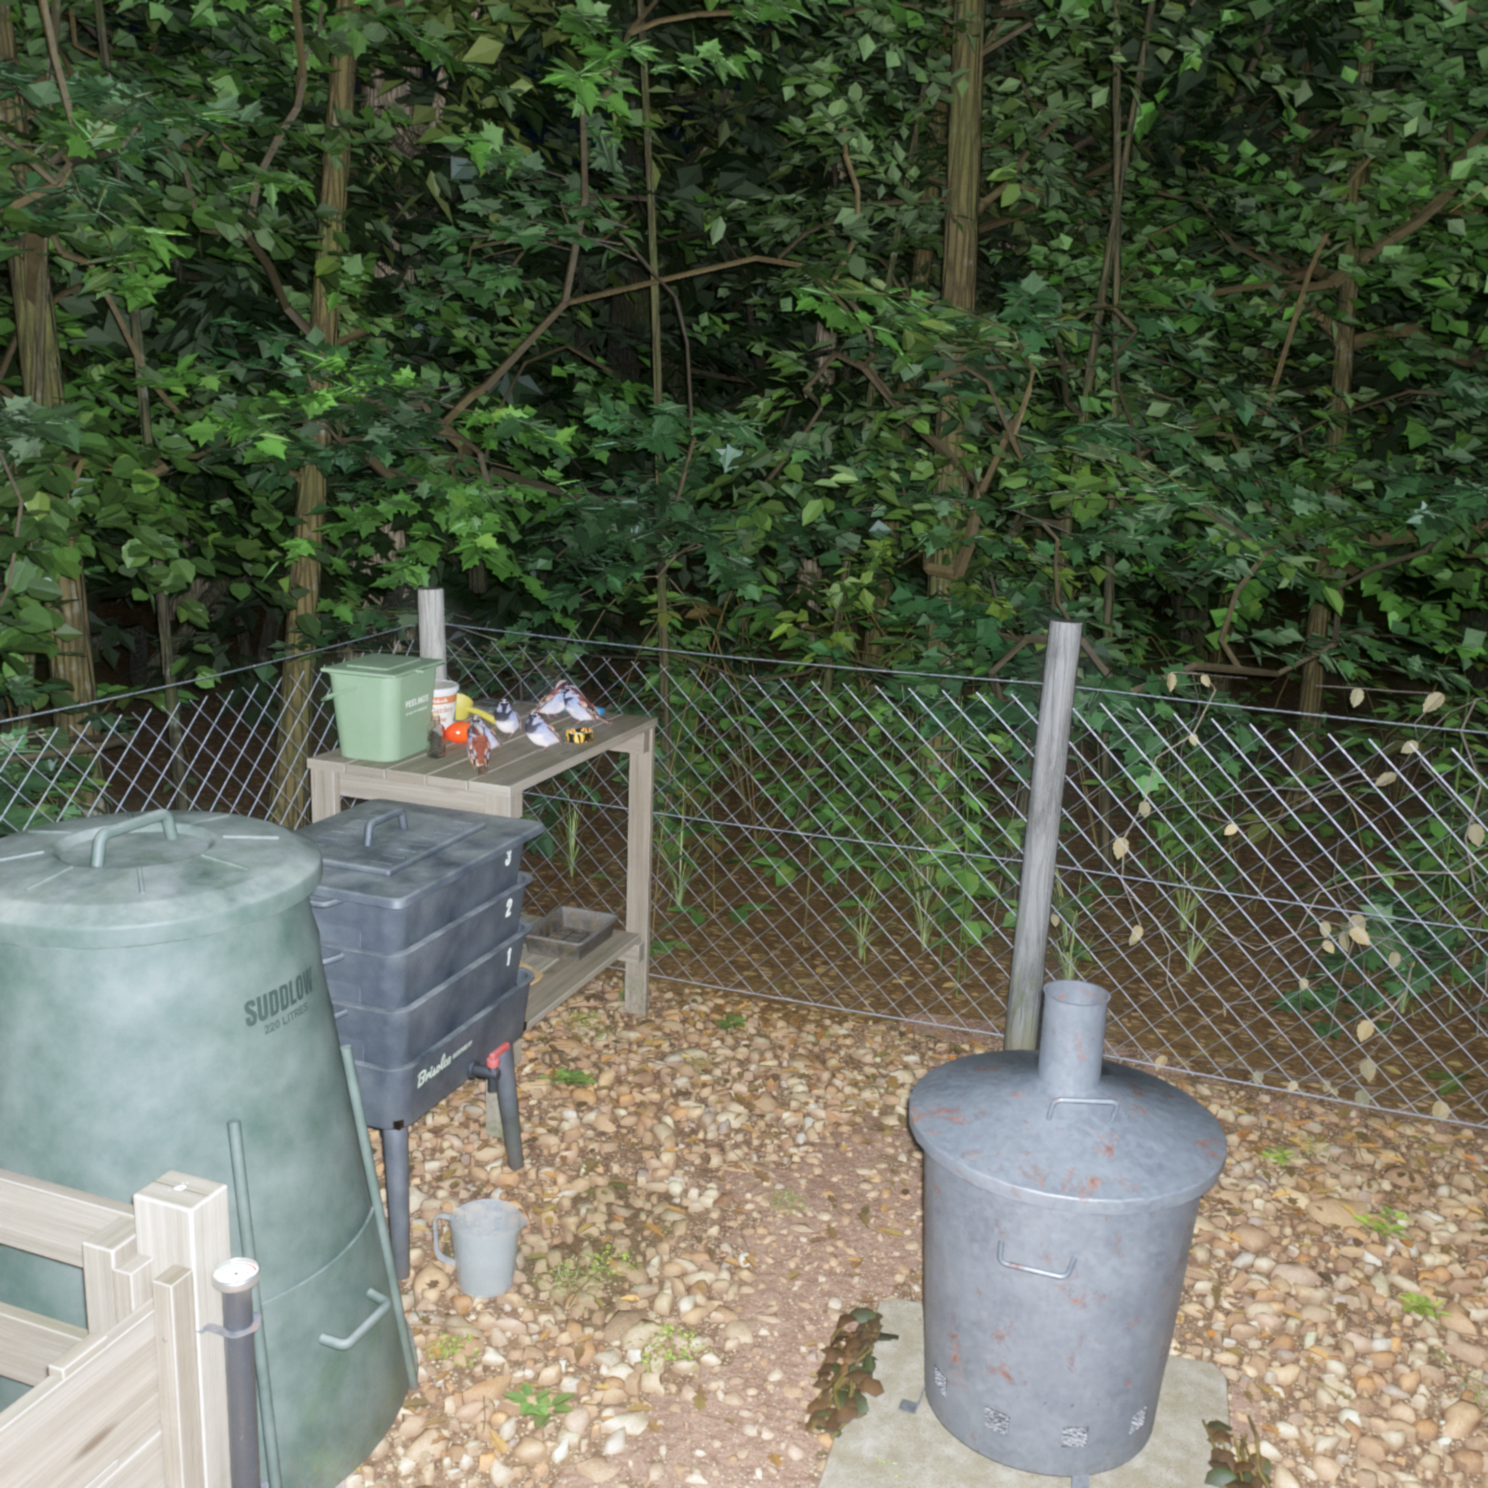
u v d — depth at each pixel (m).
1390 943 3.366
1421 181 3.850
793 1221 2.878
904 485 4.932
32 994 1.896
